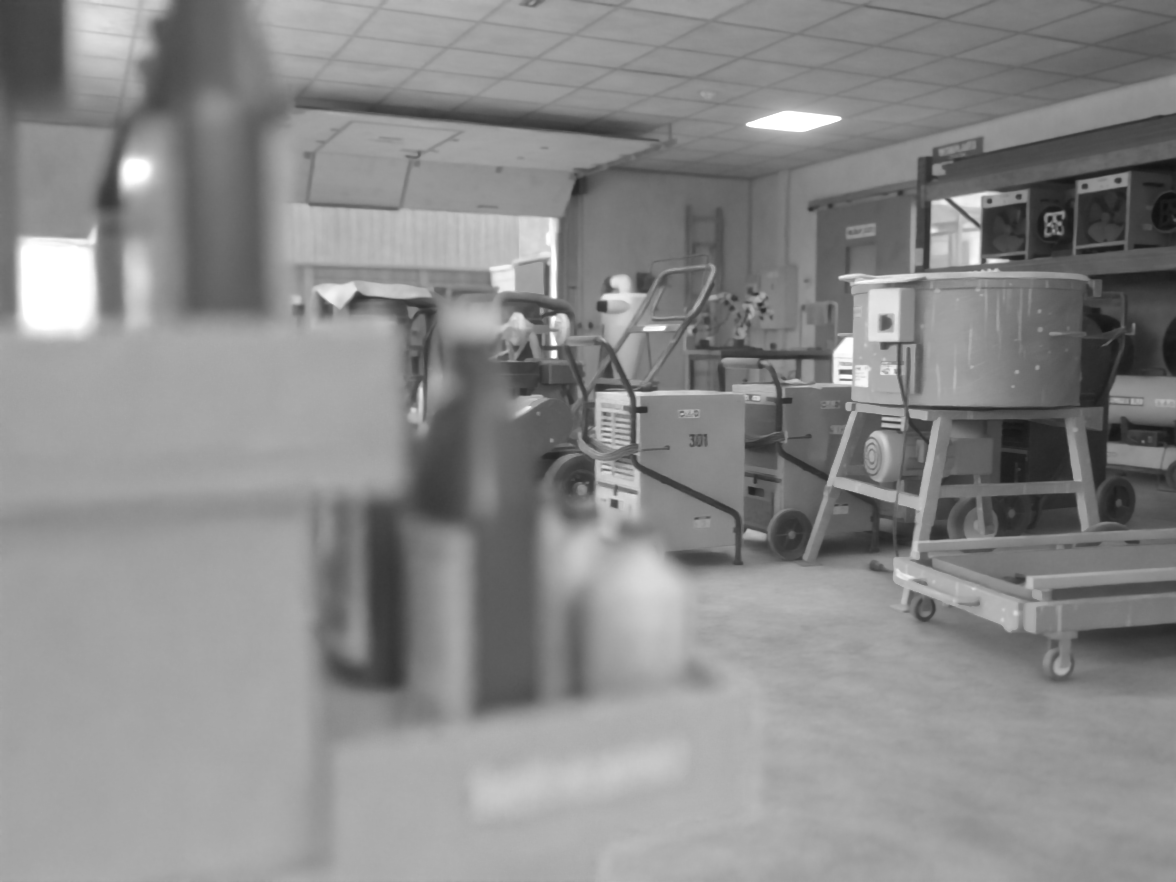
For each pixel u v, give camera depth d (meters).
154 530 0.552
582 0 5.944
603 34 6.573
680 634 0.708
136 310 0.807
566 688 0.777
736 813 0.698
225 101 0.561
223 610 0.570
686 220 11.831
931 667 2.787
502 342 6.136
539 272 17.524
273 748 0.587
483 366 0.673
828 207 10.848
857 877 1.680
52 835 0.543
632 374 6.573
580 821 0.649
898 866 1.716
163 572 0.556
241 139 0.565
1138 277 7.505
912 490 4.470
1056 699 2.534
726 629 3.163
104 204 0.937
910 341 3.502
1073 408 3.612
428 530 0.668
